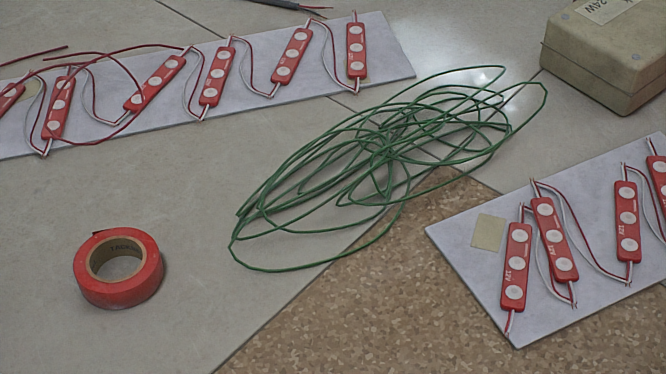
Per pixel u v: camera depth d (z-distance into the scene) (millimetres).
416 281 544
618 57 618
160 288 543
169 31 725
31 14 744
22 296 541
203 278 548
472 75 680
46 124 617
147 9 746
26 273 553
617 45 626
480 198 591
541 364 502
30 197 598
